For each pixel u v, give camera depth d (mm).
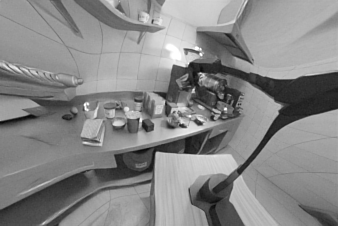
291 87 109
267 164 1180
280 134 1046
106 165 484
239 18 811
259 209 271
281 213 896
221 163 488
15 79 384
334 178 925
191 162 468
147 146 560
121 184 708
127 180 781
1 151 306
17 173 264
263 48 1109
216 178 313
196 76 406
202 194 290
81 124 478
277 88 120
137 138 563
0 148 313
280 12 1045
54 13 434
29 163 276
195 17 794
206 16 840
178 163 448
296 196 1068
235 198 278
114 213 589
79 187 550
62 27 448
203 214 224
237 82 1739
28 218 491
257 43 1155
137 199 753
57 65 485
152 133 635
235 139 1880
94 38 499
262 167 1237
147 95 836
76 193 530
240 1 758
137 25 487
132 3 515
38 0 421
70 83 384
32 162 277
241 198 281
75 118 493
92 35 489
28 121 411
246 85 1581
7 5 415
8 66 334
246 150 1642
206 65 315
